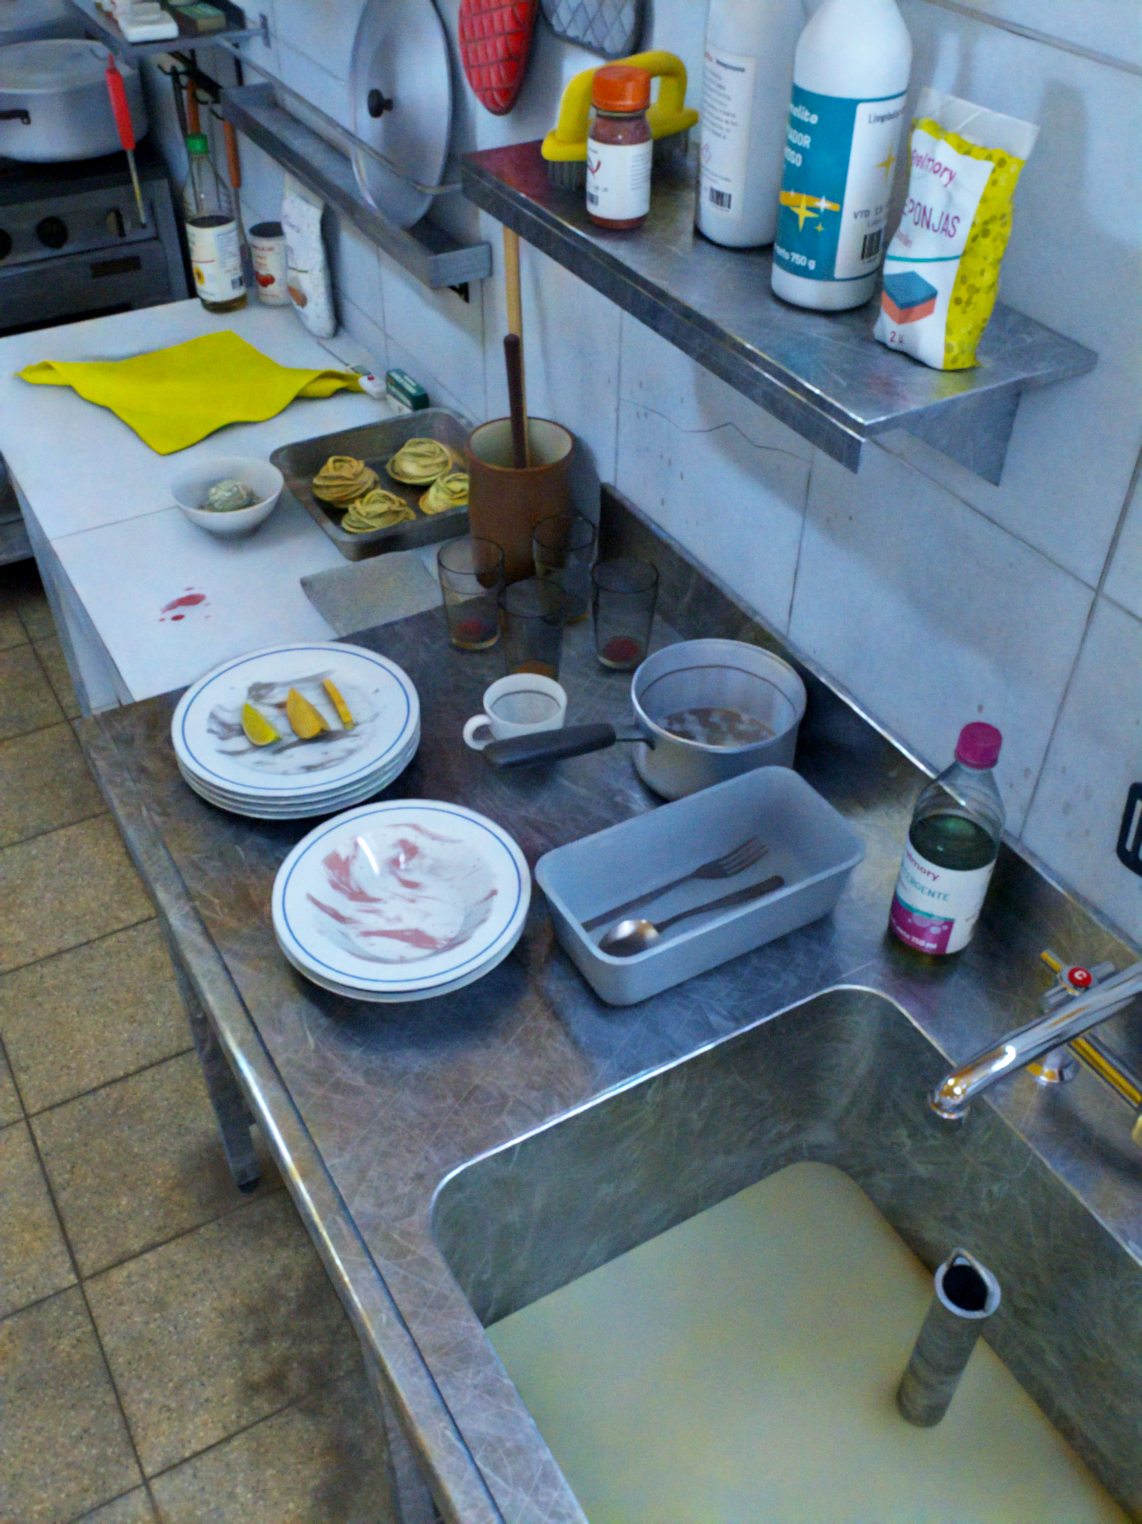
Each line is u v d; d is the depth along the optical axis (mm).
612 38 1279
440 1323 955
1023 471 1029
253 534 1770
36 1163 2031
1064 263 933
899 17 872
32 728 2760
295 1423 1757
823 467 1241
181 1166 2029
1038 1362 1146
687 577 1493
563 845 1302
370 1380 1270
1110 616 1002
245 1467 1716
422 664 1506
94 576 1697
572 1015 1153
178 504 1705
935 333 905
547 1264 1204
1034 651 1082
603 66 1120
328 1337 1840
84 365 2040
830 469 1233
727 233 1051
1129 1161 1054
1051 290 950
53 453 1918
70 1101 2112
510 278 1578
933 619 1177
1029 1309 1134
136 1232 1951
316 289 2144
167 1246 1935
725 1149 1250
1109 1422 1085
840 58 867
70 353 2148
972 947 1212
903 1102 1205
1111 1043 1135
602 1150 1139
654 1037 1137
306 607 1652
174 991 2270
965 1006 1164
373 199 1803
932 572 1158
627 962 1093
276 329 2218
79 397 2041
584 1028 1144
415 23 1620
